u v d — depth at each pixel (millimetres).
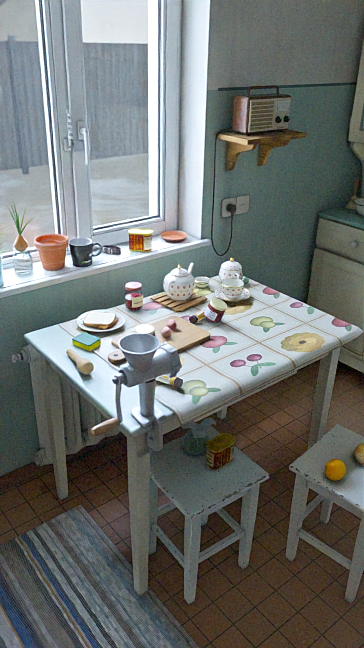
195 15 2136
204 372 1729
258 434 2647
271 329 1997
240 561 1968
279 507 2236
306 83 2542
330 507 2129
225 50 2189
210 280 2388
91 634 1737
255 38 2260
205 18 2100
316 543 1892
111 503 2235
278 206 2740
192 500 1669
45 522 2128
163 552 2028
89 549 2024
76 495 2269
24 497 2253
